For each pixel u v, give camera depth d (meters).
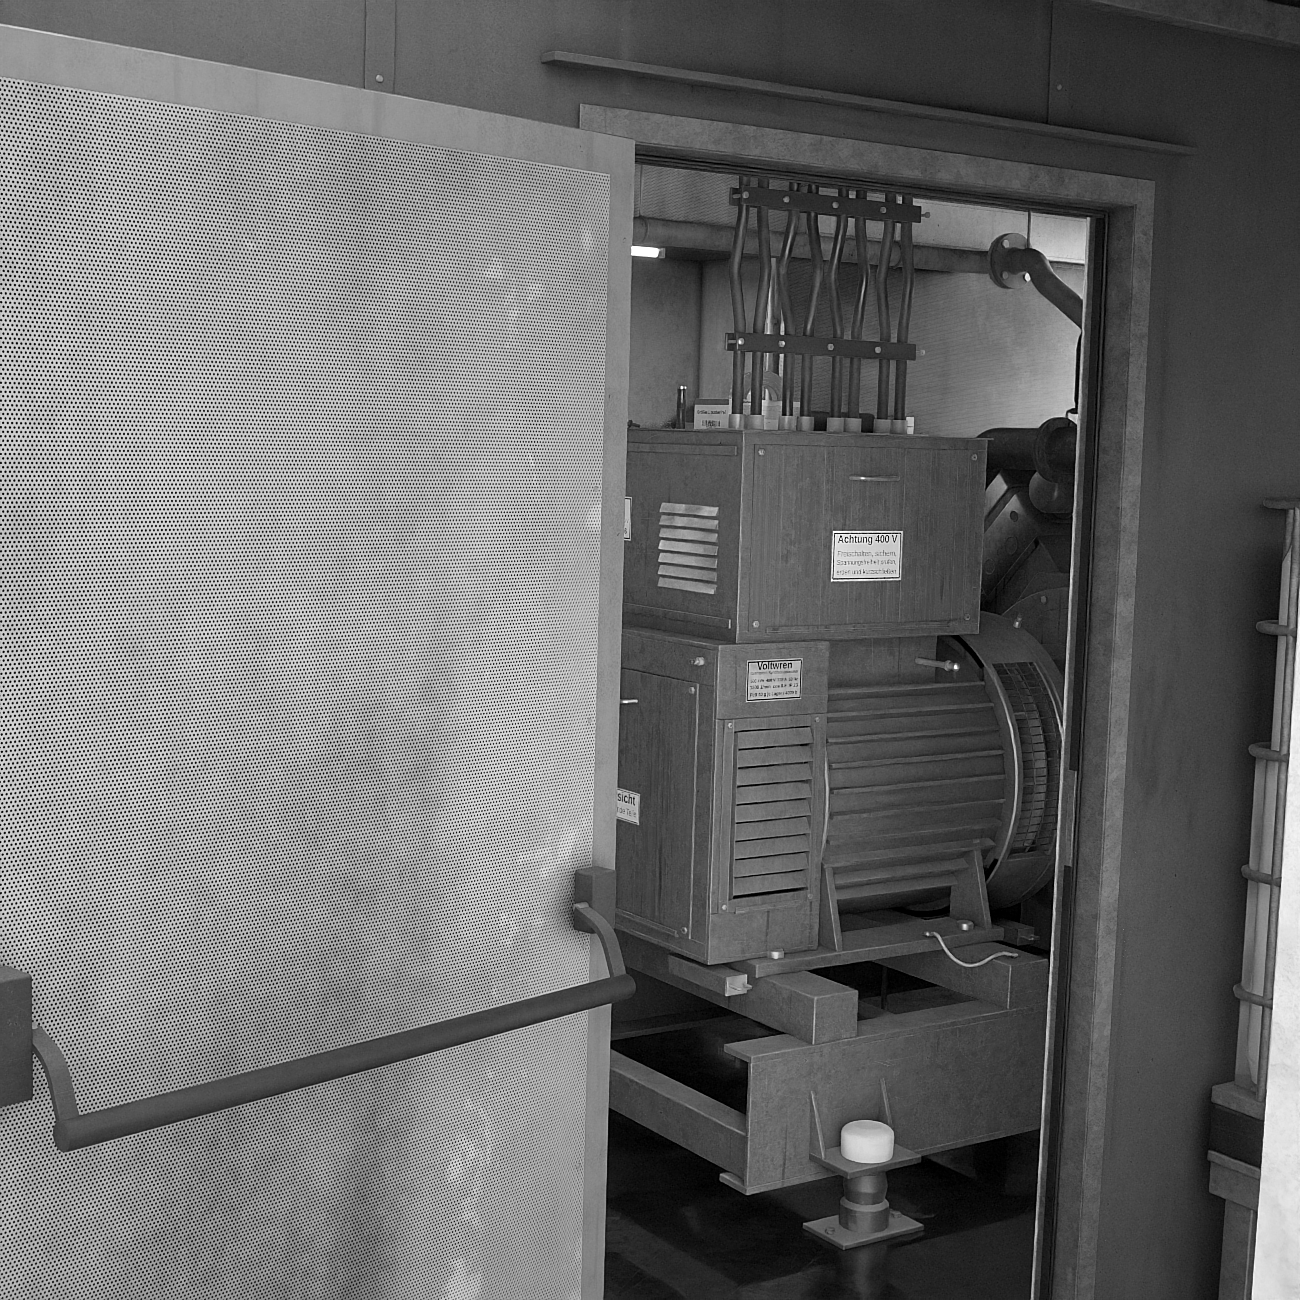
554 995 2.514
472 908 2.537
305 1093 2.360
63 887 2.091
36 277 2.004
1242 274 3.403
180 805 2.193
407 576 2.407
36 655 2.044
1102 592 3.333
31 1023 2.023
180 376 2.143
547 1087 2.669
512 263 2.488
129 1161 2.183
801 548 4.462
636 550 4.708
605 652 2.680
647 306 7.947
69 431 2.049
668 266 7.981
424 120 2.363
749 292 7.817
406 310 2.368
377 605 2.376
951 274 6.949
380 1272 2.474
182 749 2.188
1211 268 3.360
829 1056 4.344
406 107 2.341
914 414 6.922
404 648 2.414
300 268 2.247
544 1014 2.489
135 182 2.079
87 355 2.056
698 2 2.757
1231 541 3.454
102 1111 2.035
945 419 7.000
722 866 4.408
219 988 2.254
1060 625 5.461
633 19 2.704
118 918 2.145
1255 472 3.470
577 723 2.650
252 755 2.259
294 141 2.225
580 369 2.594
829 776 4.547
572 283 2.569
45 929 2.080
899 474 4.593
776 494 4.410
